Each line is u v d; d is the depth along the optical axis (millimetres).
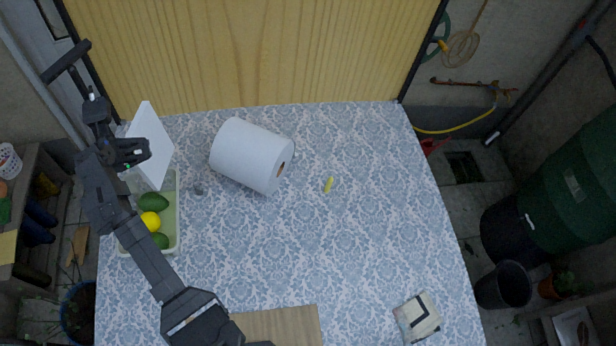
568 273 1401
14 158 1396
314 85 1114
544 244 1323
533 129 1741
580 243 1140
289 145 903
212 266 902
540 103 1635
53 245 1655
